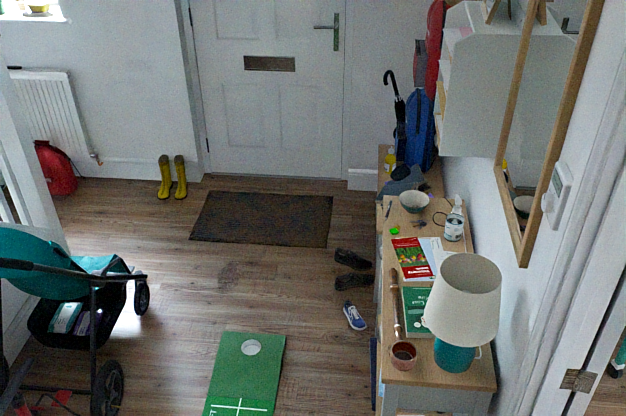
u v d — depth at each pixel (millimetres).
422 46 2468
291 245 3355
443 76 1855
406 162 3053
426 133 2908
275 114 3654
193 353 2762
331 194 3762
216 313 2961
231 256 3303
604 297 1222
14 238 1981
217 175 3956
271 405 2525
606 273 1183
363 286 3087
